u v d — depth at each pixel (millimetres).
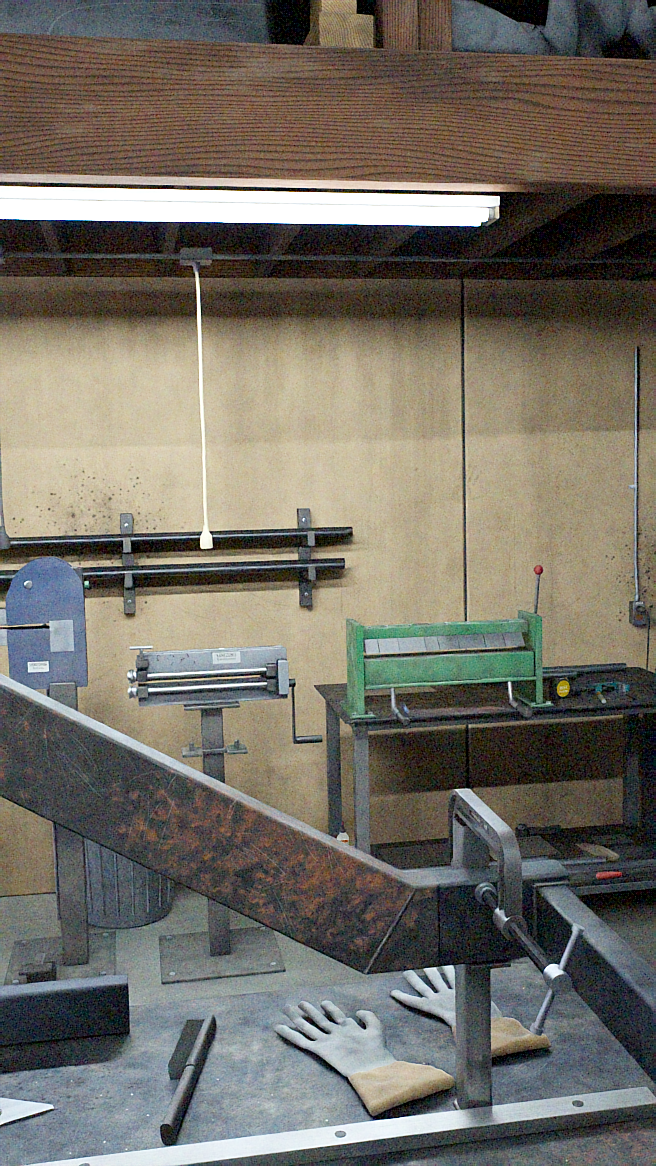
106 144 2703
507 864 1220
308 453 4870
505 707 4156
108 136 2702
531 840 4730
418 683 4069
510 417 5013
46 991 1622
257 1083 1505
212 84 2732
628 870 4362
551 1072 1514
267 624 4909
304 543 4768
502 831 1246
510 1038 1565
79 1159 1316
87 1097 1481
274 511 4867
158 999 3859
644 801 5200
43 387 4651
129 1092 1490
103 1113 1443
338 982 3956
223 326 4756
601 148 2917
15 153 2669
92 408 4693
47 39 2657
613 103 2911
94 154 2700
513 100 2865
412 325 4896
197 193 2871
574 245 4507
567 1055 1556
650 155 2942
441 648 4126
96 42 2677
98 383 4688
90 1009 1633
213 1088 1495
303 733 4983
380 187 2891
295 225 3743
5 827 4793
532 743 5177
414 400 4929
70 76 2674
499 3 4791
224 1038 1626
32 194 2802
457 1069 1429
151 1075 1531
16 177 2712
